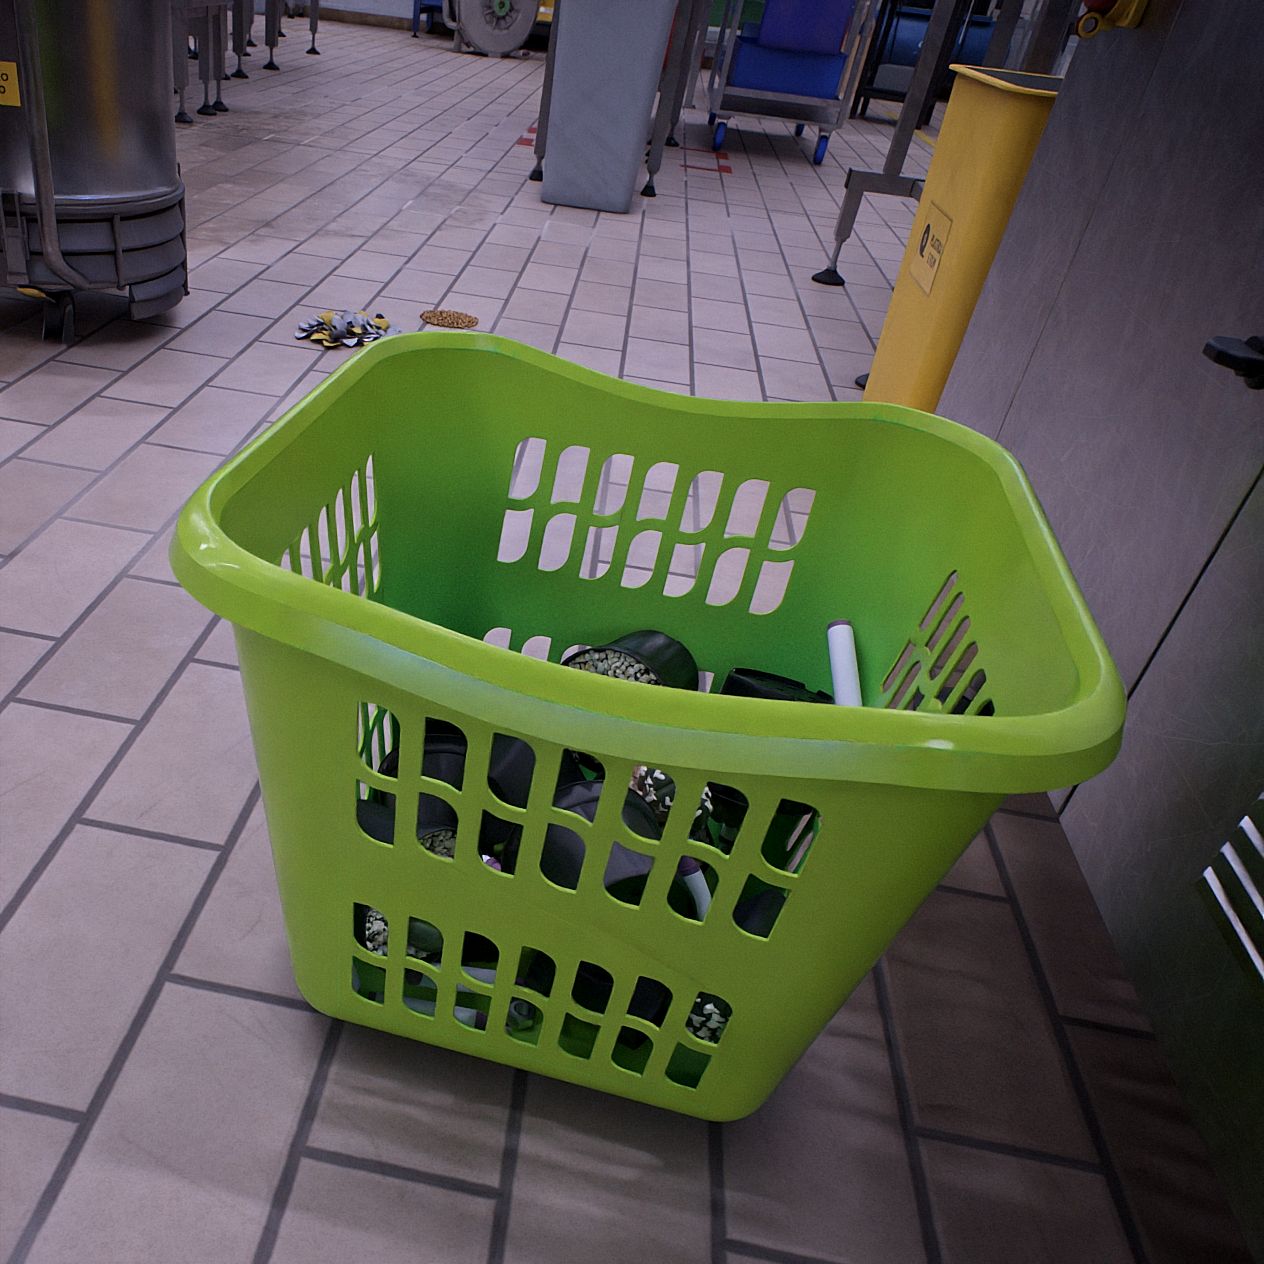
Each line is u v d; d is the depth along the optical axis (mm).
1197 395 627
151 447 1475
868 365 2127
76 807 880
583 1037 727
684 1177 664
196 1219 613
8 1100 662
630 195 3108
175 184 1760
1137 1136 720
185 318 1950
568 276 2475
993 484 667
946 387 1082
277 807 586
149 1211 615
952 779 420
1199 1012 522
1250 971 487
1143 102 768
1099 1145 711
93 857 837
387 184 3157
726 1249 629
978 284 1313
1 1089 668
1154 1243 658
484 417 793
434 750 804
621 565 821
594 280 2468
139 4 1550
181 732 974
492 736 495
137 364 1733
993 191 1258
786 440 752
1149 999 563
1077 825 669
